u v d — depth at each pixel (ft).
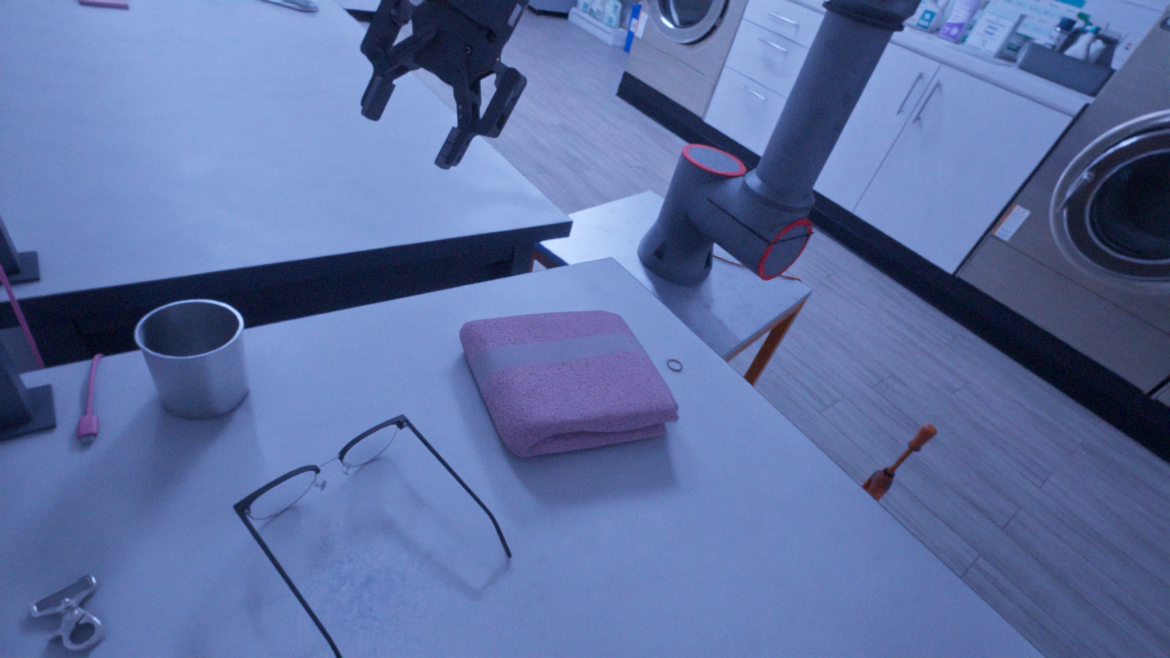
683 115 12.899
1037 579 5.613
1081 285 8.074
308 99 3.287
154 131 2.633
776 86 10.910
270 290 2.338
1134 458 7.630
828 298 8.964
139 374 1.636
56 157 2.309
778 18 10.572
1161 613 5.666
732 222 3.018
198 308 1.584
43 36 3.087
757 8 10.851
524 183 3.138
